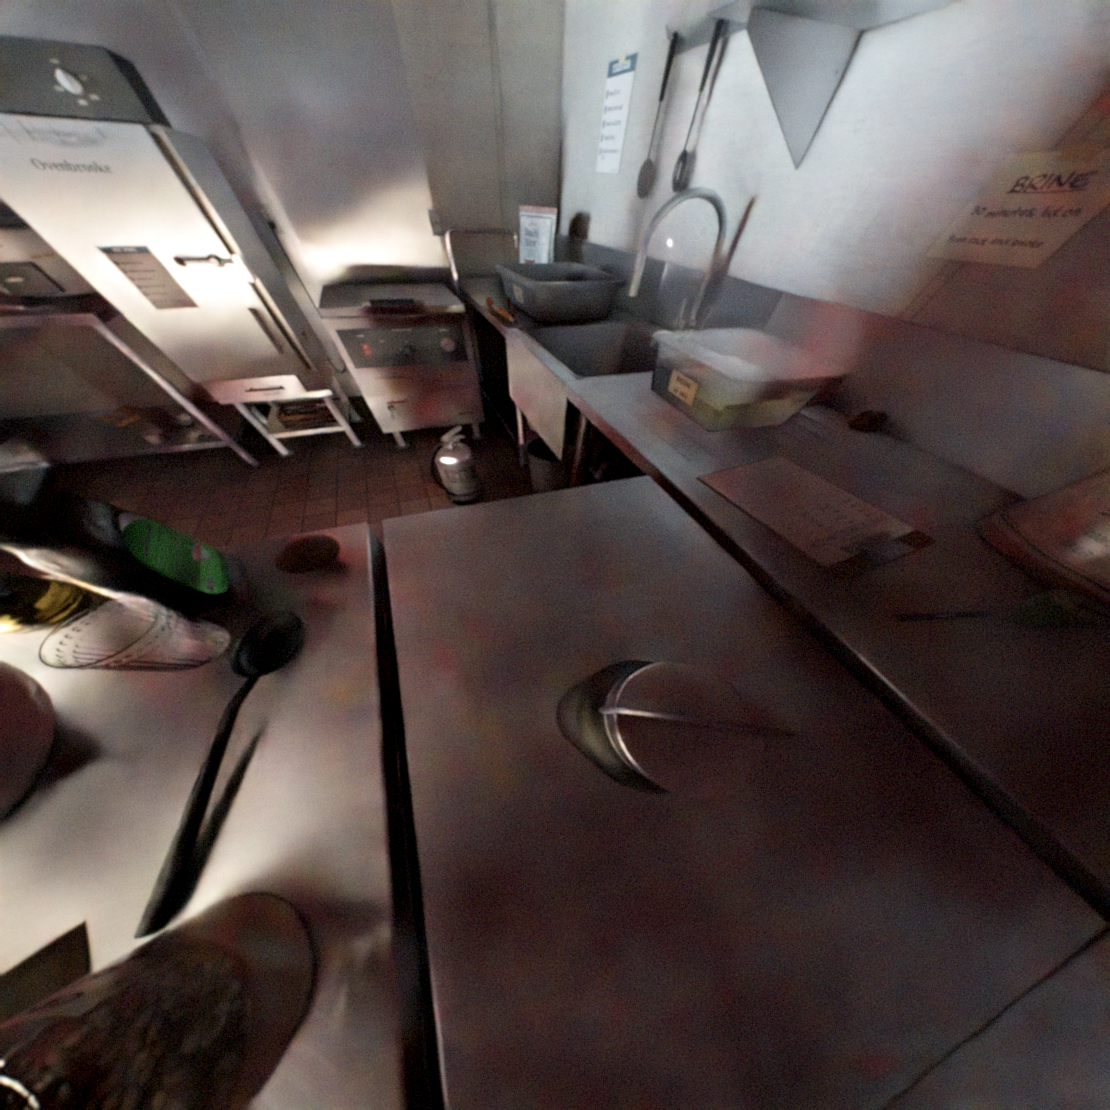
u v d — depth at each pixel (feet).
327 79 4.016
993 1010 0.704
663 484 2.051
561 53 4.322
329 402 5.928
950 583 1.503
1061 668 1.239
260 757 0.966
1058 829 0.914
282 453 6.566
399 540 1.570
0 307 3.782
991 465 2.063
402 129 4.492
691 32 2.833
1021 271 1.772
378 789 0.924
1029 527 1.562
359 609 1.311
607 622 1.308
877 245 2.241
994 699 1.152
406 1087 0.627
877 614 1.376
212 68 3.758
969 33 1.684
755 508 1.798
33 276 3.887
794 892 0.814
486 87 4.390
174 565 1.077
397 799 0.974
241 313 4.364
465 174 5.019
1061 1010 0.679
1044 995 0.710
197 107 3.939
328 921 0.757
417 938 0.829
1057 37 1.493
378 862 0.825
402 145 4.610
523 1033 0.665
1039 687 1.187
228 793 0.908
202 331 4.413
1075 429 1.751
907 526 1.739
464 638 1.241
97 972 0.542
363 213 5.072
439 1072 0.733
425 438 7.190
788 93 2.130
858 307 2.439
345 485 5.991
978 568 1.572
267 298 4.396
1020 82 1.605
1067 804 0.954
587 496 1.845
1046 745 1.058
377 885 0.798
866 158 2.155
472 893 0.795
